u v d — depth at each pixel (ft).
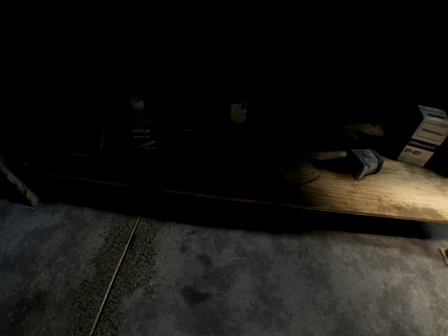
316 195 2.278
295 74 3.190
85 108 3.008
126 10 2.892
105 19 3.014
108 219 2.878
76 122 2.681
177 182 2.440
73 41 3.314
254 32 2.877
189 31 3.000
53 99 4.250
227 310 2.126
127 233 2.736
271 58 3.093
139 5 2.827
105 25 3.079
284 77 3.254
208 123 3.202
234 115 2.924
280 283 2.292
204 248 2.592
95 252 2.558
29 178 3.418
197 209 2.973
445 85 2.559
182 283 2.317
